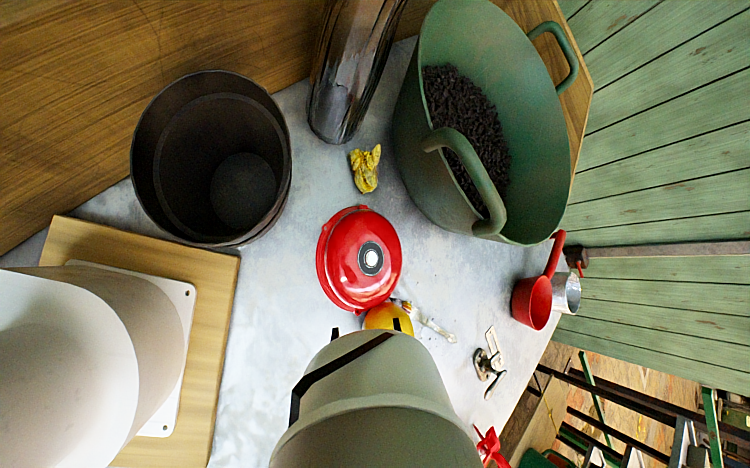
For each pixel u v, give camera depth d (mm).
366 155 283
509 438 1419
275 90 269
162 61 144
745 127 401
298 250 265
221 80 151
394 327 132
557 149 319
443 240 344
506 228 318
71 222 169
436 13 245
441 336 323
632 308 813
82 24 96
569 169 298
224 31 161
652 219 649
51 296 113
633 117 592
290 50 229
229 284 219
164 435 175
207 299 209
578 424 1759
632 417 2232
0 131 98
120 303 136
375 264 243
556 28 273
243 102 169
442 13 259
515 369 374
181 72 163
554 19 298
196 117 161
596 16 563
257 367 232
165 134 144
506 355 369
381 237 250
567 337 1179
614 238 781
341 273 232
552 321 431
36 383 82
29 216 149
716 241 516
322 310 267
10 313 103
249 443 218
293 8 187
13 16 75
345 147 303
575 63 279
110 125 150
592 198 798
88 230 174
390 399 58
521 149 372
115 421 118
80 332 115
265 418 227
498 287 378
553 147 325
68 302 116
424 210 315
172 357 170
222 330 210
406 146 270
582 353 1104
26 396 77
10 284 104
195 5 131
